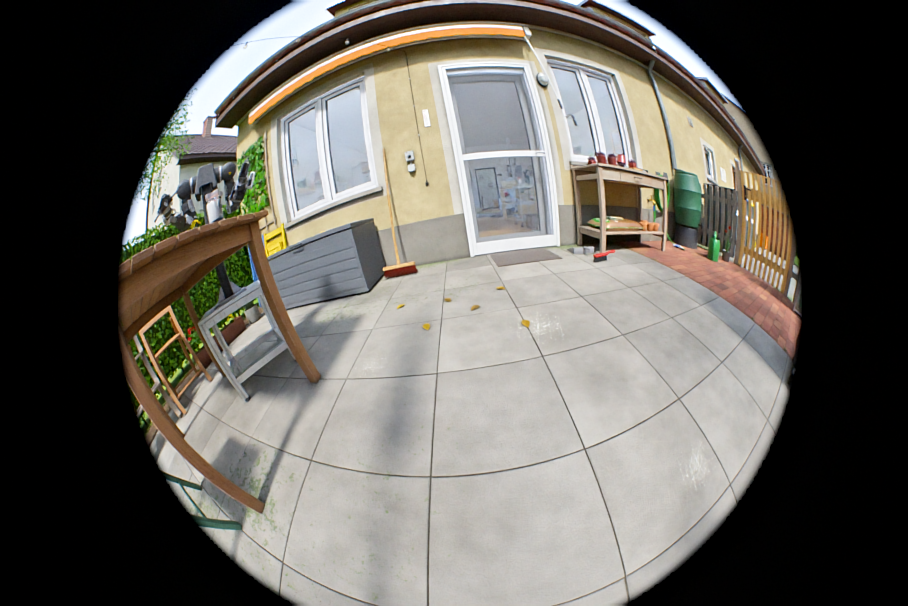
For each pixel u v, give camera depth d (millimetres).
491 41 1049
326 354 970
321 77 1087
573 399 550
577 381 607
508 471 401
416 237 2094
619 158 1314
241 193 585
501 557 199
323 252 1524
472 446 486
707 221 1533
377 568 166
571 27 655
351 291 1689
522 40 1004
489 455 453
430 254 2177
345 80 1219
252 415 555
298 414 601
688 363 466
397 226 2036
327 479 381
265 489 276
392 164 1759
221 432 405
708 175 1489
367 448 496
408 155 1686
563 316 961
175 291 425
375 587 112
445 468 433
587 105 1469
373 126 1548
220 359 517
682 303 786
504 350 829
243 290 683
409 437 532
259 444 431
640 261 1449
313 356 964
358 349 983
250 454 375
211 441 330
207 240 283
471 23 819
